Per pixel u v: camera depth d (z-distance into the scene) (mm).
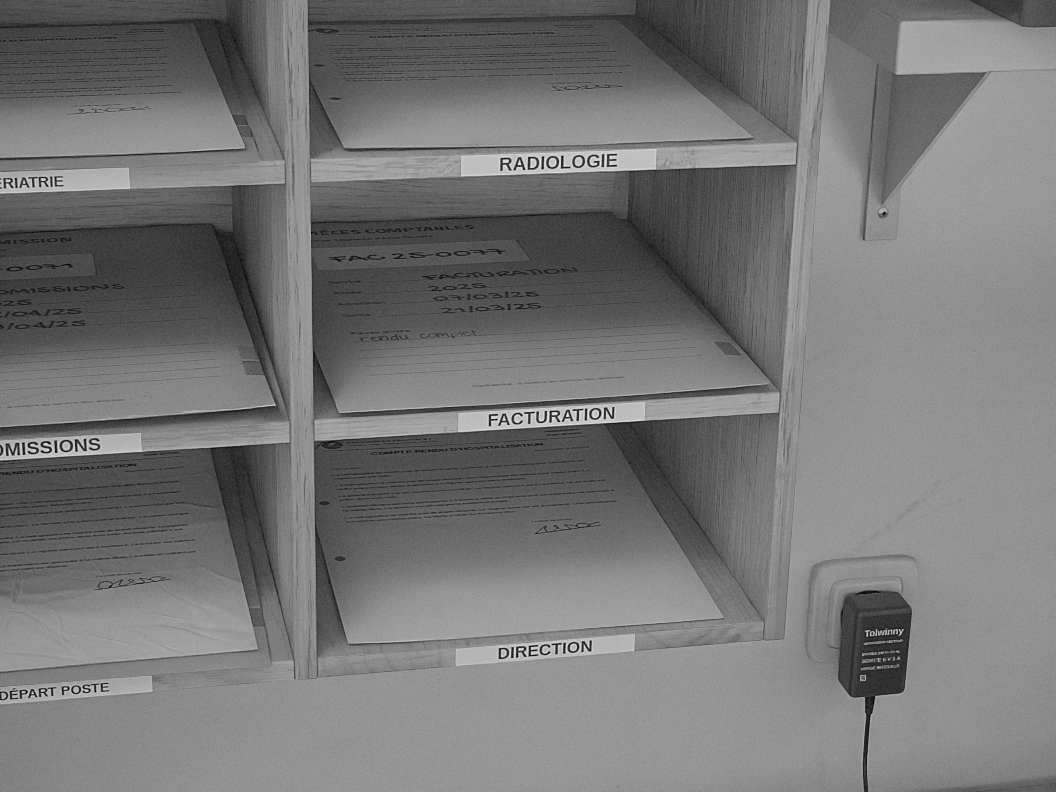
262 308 1234
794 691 1639
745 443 1239
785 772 1664
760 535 1222
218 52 1275
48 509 1331
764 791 1666
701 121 1154
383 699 1566
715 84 1239
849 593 1603
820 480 1579
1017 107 1506
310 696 1553
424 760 1592
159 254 1336
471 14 1394
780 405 1175
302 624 1160
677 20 1324
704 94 1216
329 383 1152
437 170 1087
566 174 1446
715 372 1176
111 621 1197
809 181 1132
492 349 1202
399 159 1081
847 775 1677
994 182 1523
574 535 1321
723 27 1235
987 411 1588
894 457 1585
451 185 1432
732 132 1132
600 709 1608
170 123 1114
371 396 1133
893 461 1586
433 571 1270
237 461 1416
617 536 1320
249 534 1314
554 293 1294
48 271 1301
